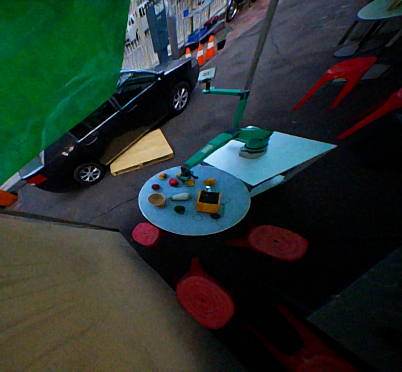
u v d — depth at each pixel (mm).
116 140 2319
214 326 696
